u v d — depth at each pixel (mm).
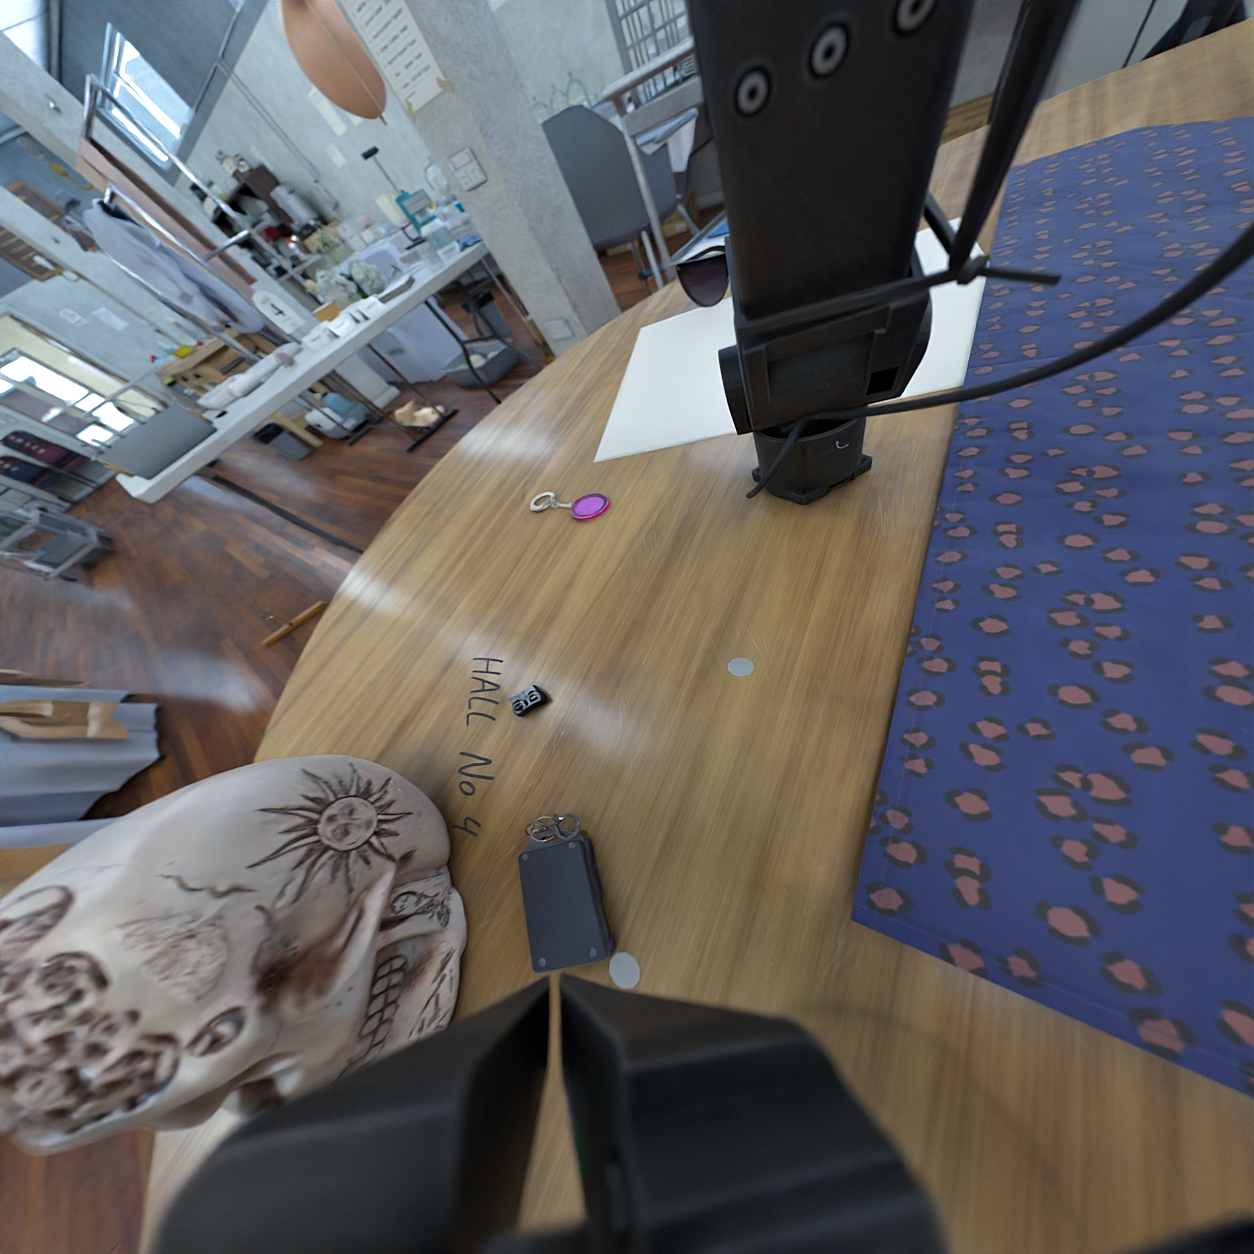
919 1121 123
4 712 1391
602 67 2661
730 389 187
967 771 158
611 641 265
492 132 1108
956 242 106
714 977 158
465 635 323
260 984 130
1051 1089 117
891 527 235
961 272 118
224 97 4059
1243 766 133
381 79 1444
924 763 164
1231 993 111
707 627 244
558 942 172
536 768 235
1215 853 125
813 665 209
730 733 205
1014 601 185
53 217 5612
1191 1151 105
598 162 1351
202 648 2049
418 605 370
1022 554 195
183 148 4932
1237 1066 105
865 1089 130
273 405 1291
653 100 947
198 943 125
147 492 1182
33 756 1366
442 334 3028
